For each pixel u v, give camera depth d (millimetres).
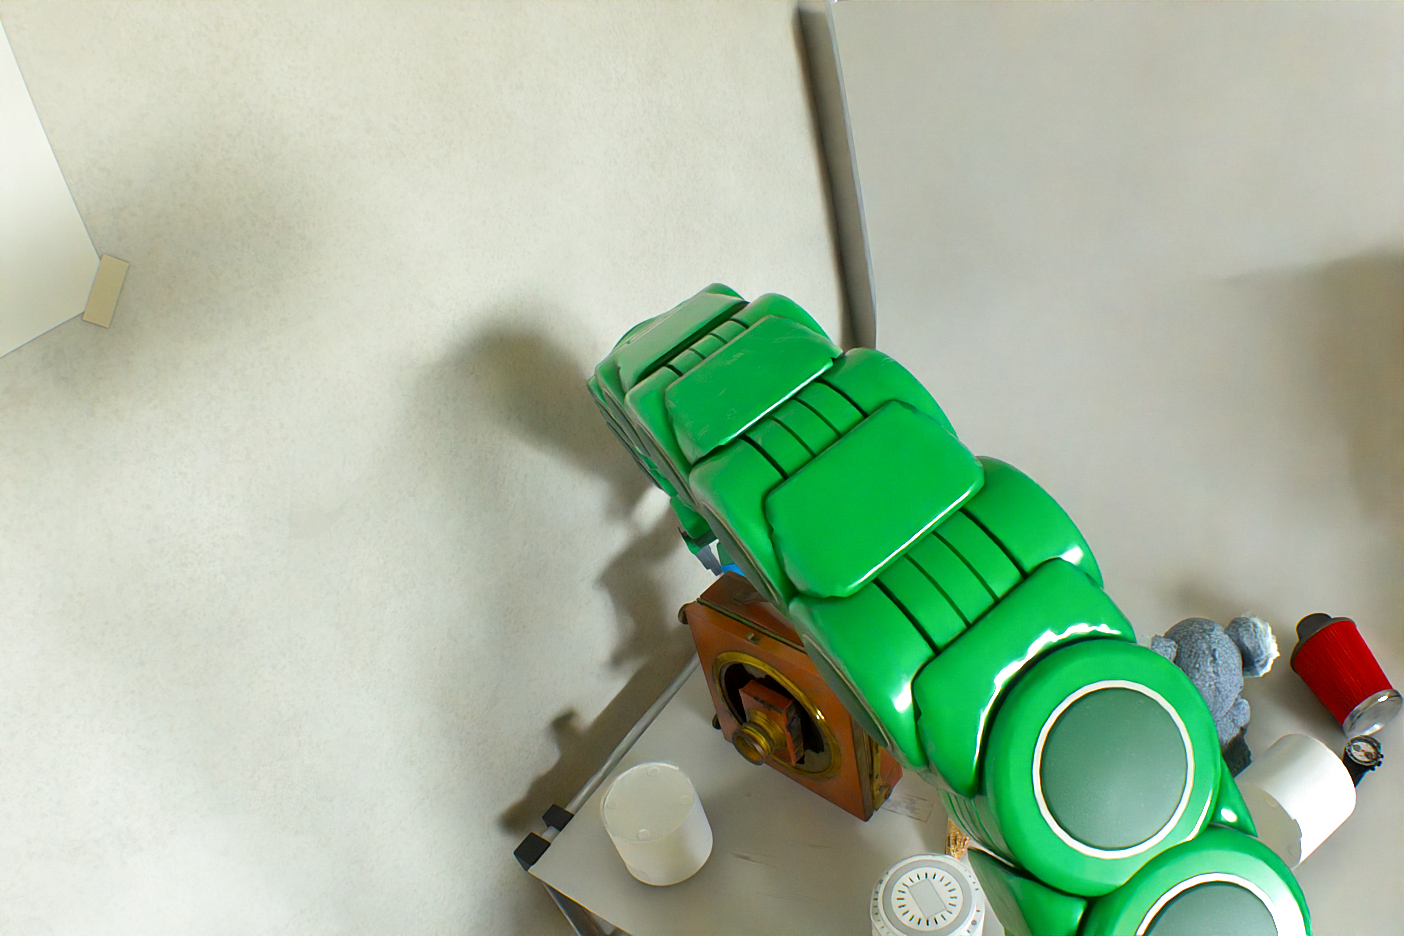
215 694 668
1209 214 987
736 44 1138
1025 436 1247
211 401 636
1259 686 837
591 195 959
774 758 908
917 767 313
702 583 1273
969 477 322
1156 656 280
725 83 1132
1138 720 270
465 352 849
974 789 284
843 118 1328
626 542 1110
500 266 868
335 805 785
